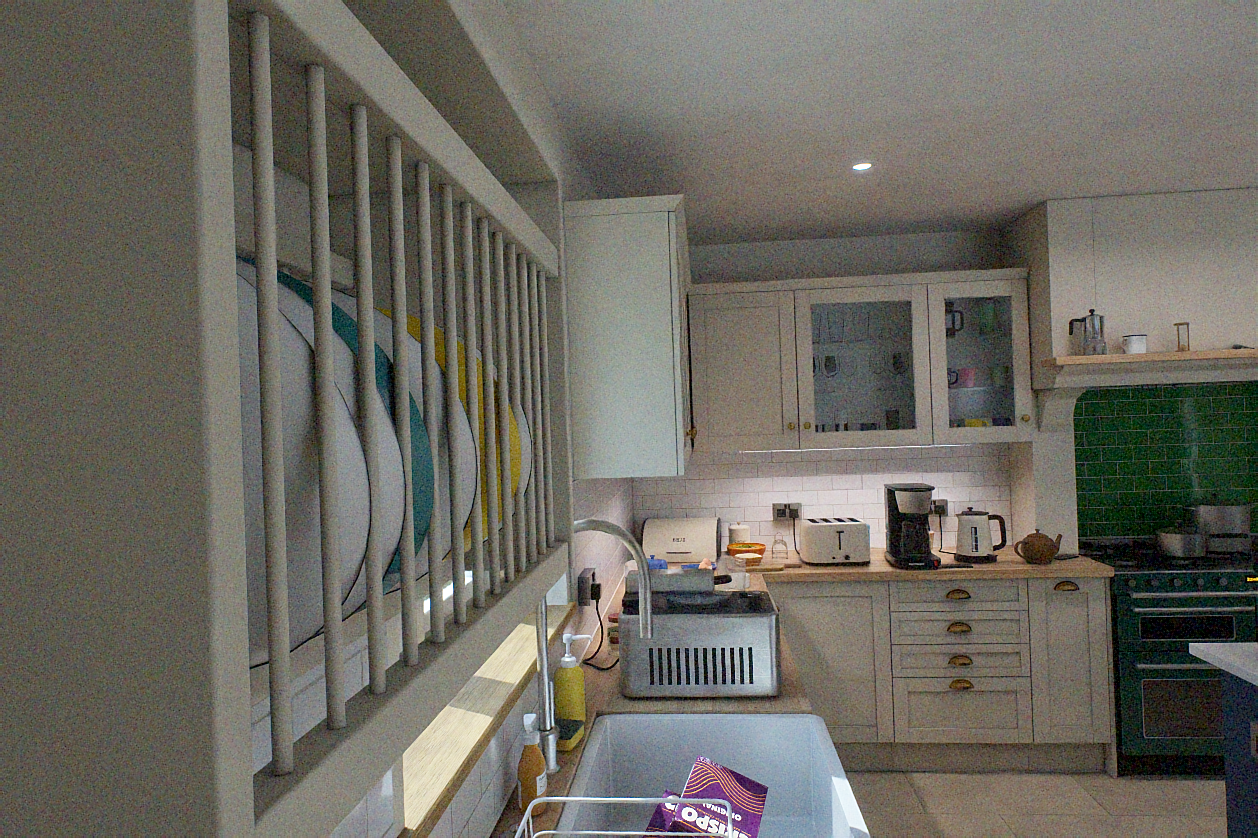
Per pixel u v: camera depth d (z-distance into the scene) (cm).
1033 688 344.5
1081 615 343.5
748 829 156.3
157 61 22.8
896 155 280.7
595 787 166.2
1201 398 392.3
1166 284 342.6
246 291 32.1
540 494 74.4
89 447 23.0
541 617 158.7
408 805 106.0
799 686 203.5
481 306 57.8
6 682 23.2
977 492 402.0
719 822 155.5
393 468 39.0
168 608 22.8
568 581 223.3
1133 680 336.6
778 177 301.7
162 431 22.8
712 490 414.3
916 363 373.6
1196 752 334.2
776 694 194.9
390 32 50.4
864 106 234.7
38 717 23.1
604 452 229.2
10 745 23.2
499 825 138.2
